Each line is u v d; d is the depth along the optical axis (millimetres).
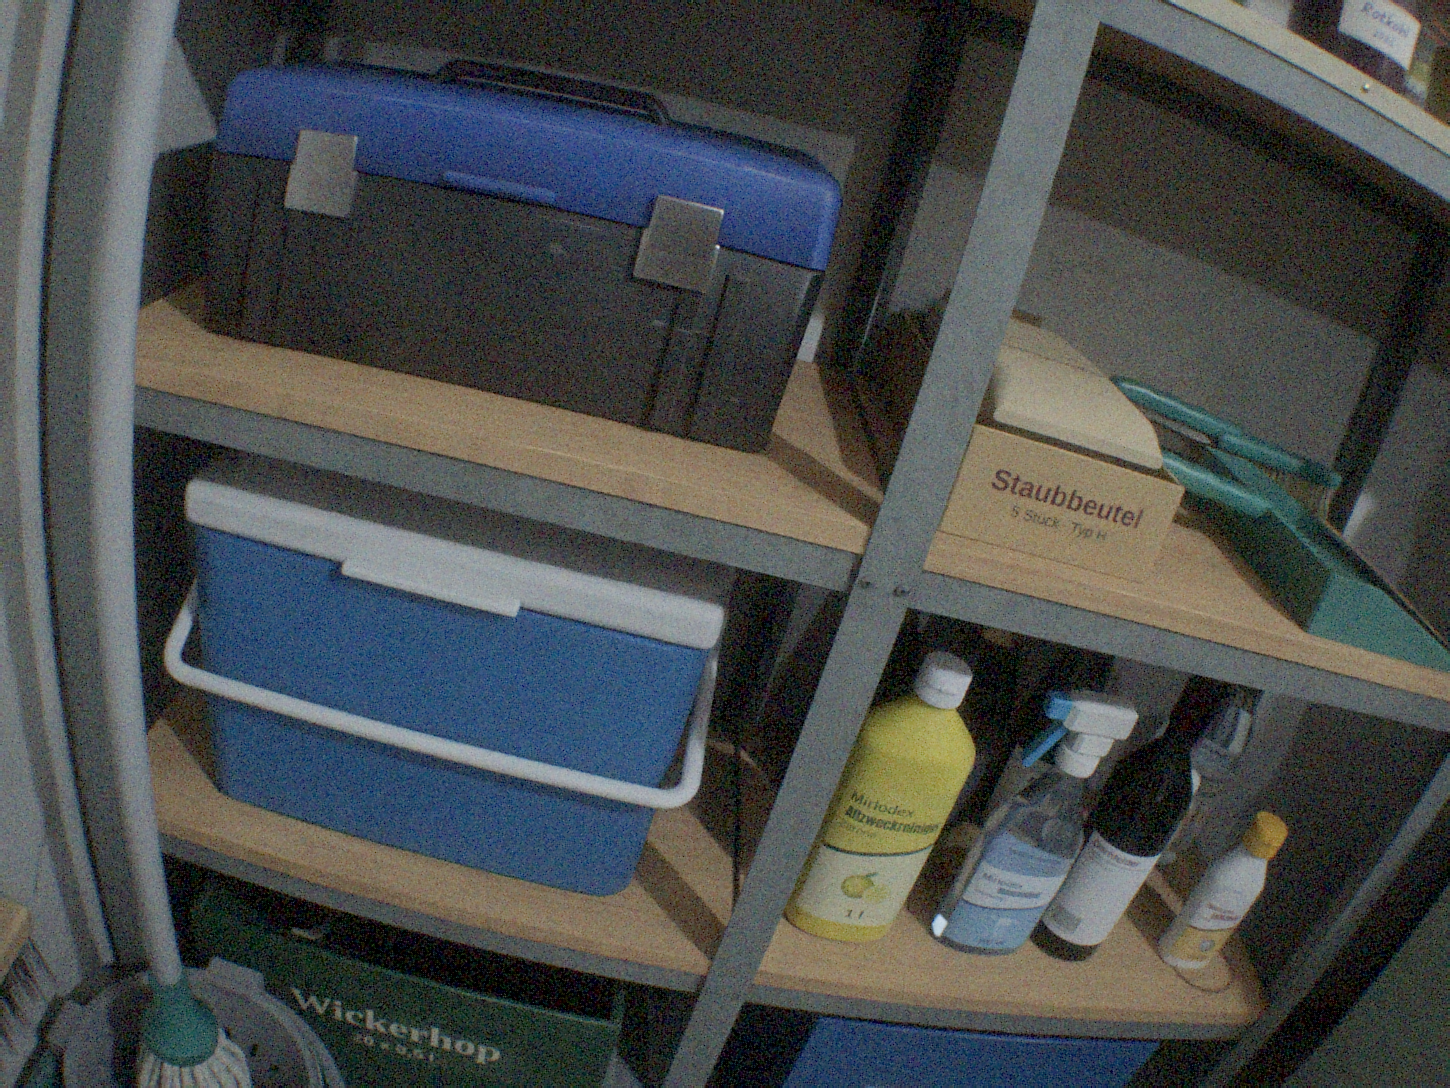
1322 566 629
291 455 584
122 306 383
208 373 560
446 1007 824
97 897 787
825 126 811
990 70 782
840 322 887
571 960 767
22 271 514
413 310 608
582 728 707
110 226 363
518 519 707
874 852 761
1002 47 772
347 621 674
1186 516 792
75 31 476
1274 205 815
